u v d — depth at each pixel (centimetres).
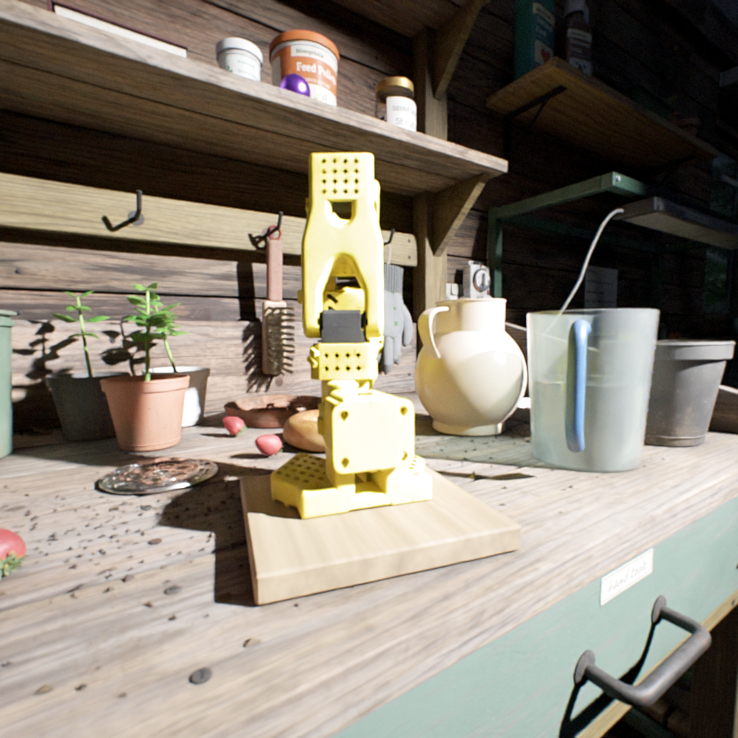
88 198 58.8
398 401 25.8
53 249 60.0
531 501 32.0
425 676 18.4
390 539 22.9
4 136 56.4
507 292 113.5
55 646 17.3
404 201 93.0
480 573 22.4
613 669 31.9
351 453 25.0
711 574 41.8
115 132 60.9
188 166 68.8
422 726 21.1
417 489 27.7
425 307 90.7
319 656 16.6
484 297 98.8
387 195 90.4
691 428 45.5
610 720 32.7
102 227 59.9
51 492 34.6
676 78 155.4
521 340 77.2
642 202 84.4
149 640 17.6
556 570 23.4
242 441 51.4
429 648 18.4
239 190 73.6
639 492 33.4
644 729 80.9
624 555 27.7
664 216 87.8
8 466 41.8
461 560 23.2
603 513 29.6
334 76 64.7
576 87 95.8
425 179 81.3
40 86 49.8
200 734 13.4
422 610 19.4
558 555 24.1
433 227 90.1
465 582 21.6
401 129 64.4
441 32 84.4
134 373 63.7
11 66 46.2
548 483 35.8
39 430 56.4
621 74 135.7
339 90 82.3
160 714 14.1
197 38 68.0
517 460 42.5
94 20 43.9
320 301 33.4
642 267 152.6
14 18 39.6
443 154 69.9
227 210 69.1
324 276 33.1
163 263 67.9
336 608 19.6
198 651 16.9
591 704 30.5
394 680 17.4
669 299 166.3
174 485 34.8
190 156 68.9
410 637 17.8
